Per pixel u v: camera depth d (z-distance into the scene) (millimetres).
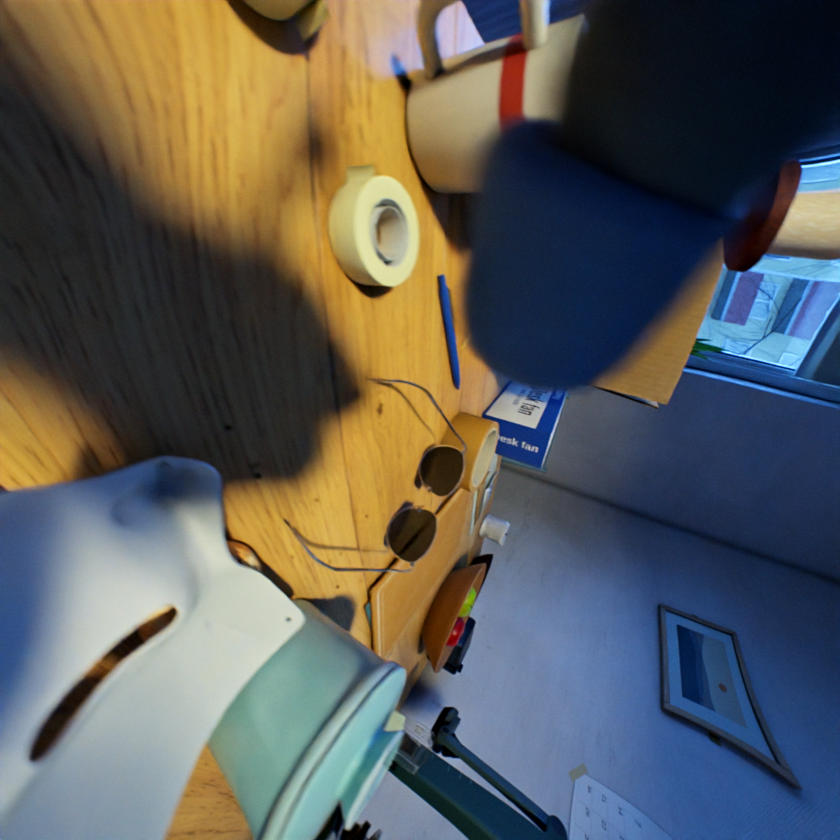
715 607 854
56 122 51
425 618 545
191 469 92
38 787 53
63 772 56
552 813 462
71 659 55
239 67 74
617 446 1225
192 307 92
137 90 59
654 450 1143
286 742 104
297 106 96
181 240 82
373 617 292
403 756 332
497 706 655
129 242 70
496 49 109
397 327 202
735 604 853
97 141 56
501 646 796
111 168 60
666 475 1152
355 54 105
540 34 94
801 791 489
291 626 146
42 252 55
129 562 72
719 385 923
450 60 122
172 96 64
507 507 1328
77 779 58
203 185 81
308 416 155
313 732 107
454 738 398
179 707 89
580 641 800
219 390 109
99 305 68
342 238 127
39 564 50
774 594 866
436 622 514
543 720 621
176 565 86
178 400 96
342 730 110
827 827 465
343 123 115
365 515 236
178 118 68
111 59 54
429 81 128
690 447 1058
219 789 155
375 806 471
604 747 556
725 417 948
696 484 1094
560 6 636
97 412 75
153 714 79
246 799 95
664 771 506
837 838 459
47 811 54
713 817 455
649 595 922
